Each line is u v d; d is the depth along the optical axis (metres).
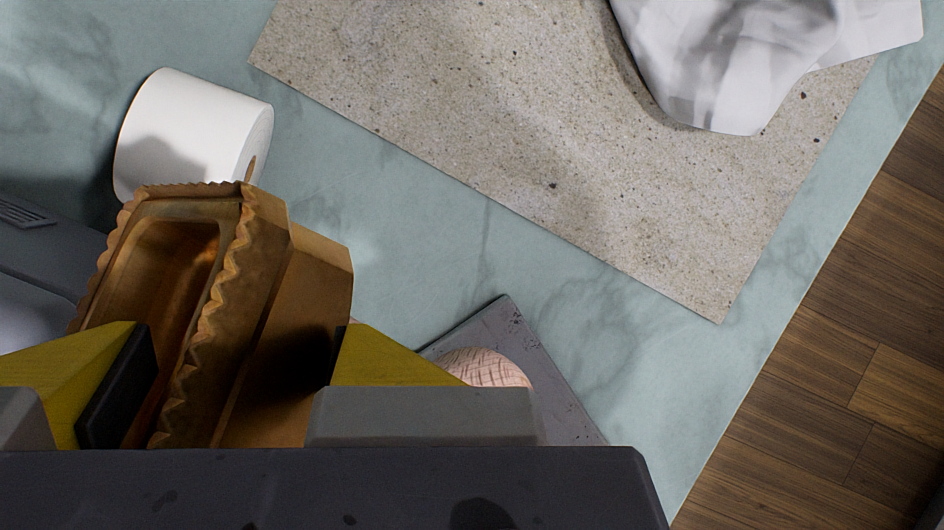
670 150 0.403
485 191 0.392
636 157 0.401
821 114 0.412
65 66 0.358
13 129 0.359
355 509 0.063
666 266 0.412
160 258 0.148
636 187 0.403
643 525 0.064
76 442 0.096
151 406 0.144
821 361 1.460
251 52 0.369
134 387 0.110
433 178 0.390
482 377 0.172
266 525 0.061
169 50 0.364
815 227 0.424
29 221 0.323
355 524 0.062
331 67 0.372
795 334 1.444
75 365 0.098
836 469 1.499
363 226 0.389
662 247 0.410
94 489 0.063
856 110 0.417
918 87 0.420
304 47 0.369
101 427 0.099
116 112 0.364
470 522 0.063
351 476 0.066
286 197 0.381
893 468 1.517
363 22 0.371
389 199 0.389
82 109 0.362
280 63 0.369
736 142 0.407
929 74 0.420
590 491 0.067
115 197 0.370
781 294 0.427
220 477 0.065
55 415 0.090
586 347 0.416
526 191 0.395
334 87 0.374
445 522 0.062
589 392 0.420
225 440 0.108
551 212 0.399
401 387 0.088
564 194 0.398
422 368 0.102
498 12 0.380
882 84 0.417
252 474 0.066
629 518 0.064
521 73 0.386
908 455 1.517
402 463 0.068
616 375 0.421
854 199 0.425
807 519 1.507
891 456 1.512
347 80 0.374
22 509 0.061
